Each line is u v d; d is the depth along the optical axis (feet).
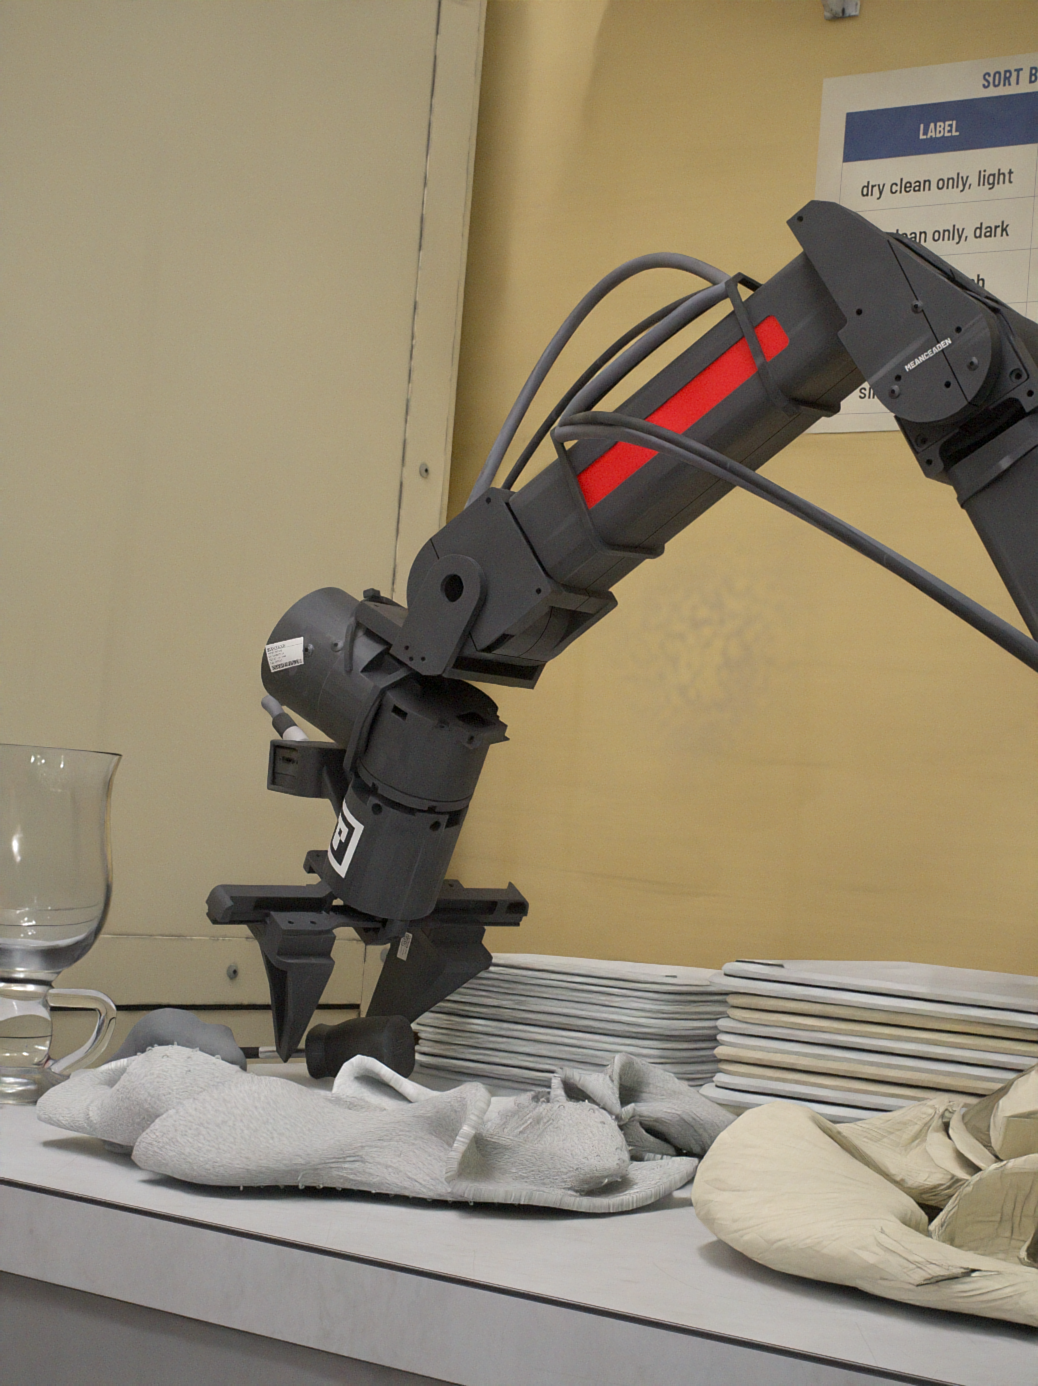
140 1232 3.099
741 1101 4.304
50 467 4.764
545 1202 3.236
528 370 5.697
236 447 5.090
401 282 5.405
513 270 5.743
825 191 5.272
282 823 5.212
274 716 4.829
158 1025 4.274
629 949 5.425
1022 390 3.840
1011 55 5.043
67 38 4.760
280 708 4.838
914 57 5.176
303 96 5.188
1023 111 5.018
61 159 4.759
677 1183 3.429
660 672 5.430
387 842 4.412
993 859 4.942
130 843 4.930
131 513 4.905
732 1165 3.014
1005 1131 3.075
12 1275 3.317
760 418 4.085
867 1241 2.790
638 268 4.519
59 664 4.794
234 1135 3.242
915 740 5.061
